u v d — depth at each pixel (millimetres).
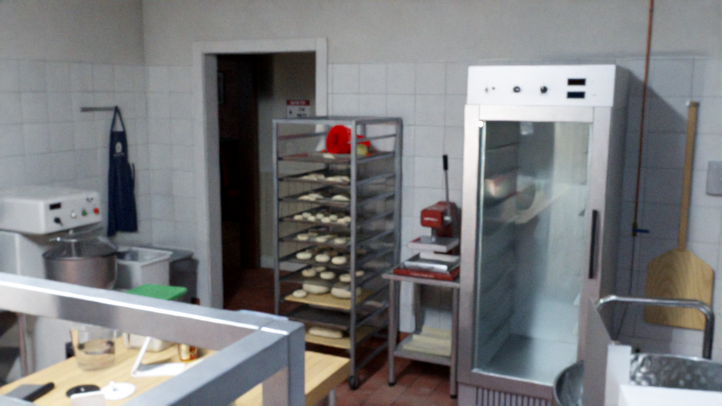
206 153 5336
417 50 4501
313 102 6686
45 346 3980
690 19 3815
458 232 4555
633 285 4135
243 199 7022
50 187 4390
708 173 3846
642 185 4037
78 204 4118
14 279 630
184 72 5316
